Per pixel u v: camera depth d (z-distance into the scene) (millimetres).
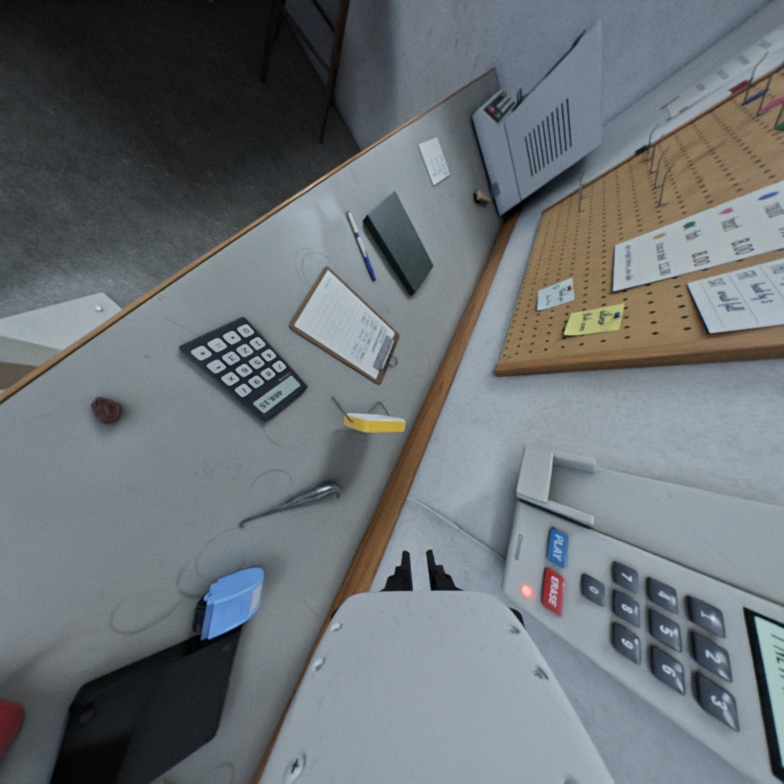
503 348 504
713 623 138
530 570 211
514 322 504
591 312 374
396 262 464
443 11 866
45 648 182
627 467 241
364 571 380
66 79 632
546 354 387
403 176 505
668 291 306
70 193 644
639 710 156
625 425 265
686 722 127
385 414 473
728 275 266
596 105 611
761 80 421
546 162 750
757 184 308
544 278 527
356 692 56
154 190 769
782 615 128
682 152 457
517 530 236
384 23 955
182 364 243
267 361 296
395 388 495
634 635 154
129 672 210
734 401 215
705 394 232
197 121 846
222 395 270
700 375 244
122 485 213
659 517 189
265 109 1016
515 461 330
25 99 586
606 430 275
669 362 265
